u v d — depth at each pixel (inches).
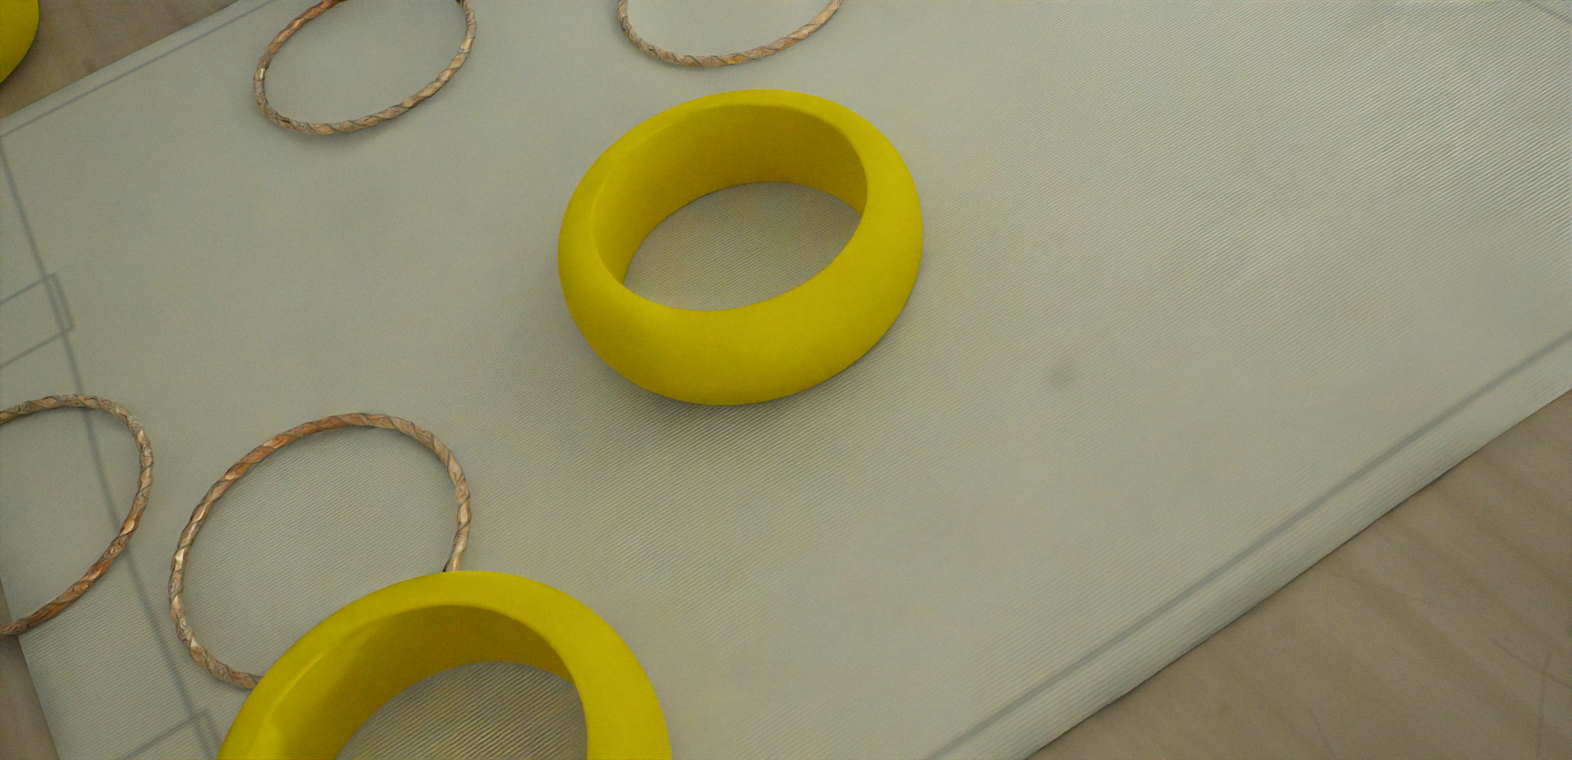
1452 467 10.91
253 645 11.90
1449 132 12.94
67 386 14.23
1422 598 10.31
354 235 14.86
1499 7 13.77
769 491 11.91
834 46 15.31
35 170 16.57
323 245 14.85
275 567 12.37
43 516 13.14
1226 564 10.70
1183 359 11.95
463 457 12.75
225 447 13.35
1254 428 11.39
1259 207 12.82
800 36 15.32
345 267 14.58
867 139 12.72
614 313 12.03
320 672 10.44
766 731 10.57
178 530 12.82
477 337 13.63
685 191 14.02
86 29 18.34
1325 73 13.69
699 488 12.06
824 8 15.52
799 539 11.57
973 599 10.92
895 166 12.54
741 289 13.37
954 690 10.47
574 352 13.28
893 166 12.52
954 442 11.87
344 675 10.66
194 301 14.69
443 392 13.28
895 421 12.11
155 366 14.19
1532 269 11.83
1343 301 12.00
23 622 12.29
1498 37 13.52
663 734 9.98
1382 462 10.99
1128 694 10.28
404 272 14.38
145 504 12.93
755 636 11.09
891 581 11.16
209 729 11.47
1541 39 13.40
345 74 16.64
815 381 12.18
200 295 14.73
